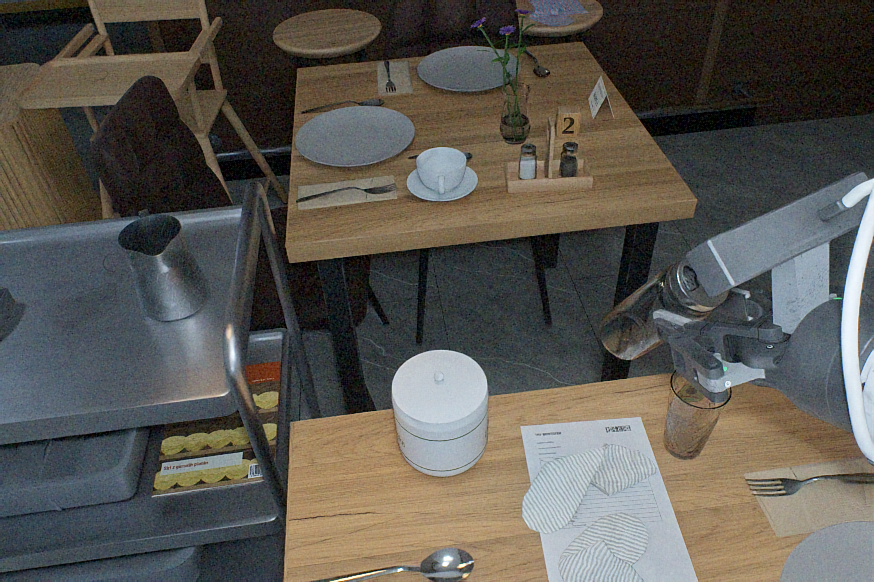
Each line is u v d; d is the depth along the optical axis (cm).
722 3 263.4
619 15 262.2
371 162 144.8
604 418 95.8
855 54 286.1
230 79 259.0
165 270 100.2
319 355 209.9
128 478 116.0
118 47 401.9
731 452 90.8
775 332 43.4
